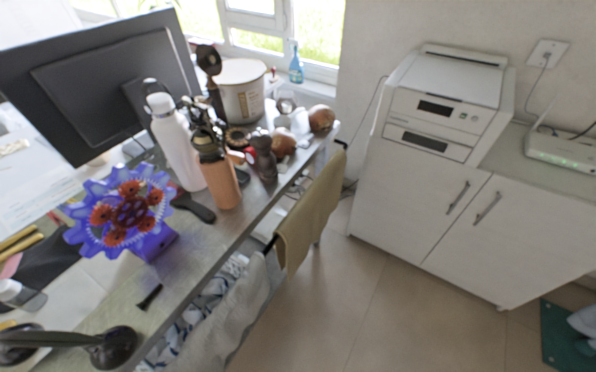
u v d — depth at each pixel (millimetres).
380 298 1279
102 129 764
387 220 1207
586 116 890
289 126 789
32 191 809
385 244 1340
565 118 924
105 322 448
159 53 822
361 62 1184
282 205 1694
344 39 1158
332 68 1598
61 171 872
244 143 744
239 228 580
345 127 1477
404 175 982
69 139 721
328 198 852
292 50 1650
